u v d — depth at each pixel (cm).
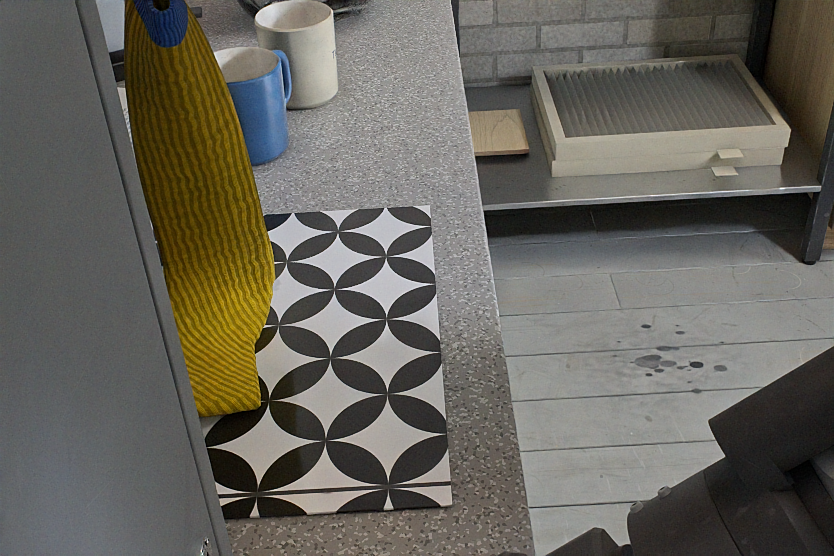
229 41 121.2
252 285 74.9
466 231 86.0
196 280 71.5
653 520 44.0
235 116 63.3
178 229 67.9
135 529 37.2
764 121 226.7
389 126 101.9
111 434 35.0
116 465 35.4
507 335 214.9
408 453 65.2
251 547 60.0
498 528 60.3
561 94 246.0
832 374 40.0
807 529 40.1
